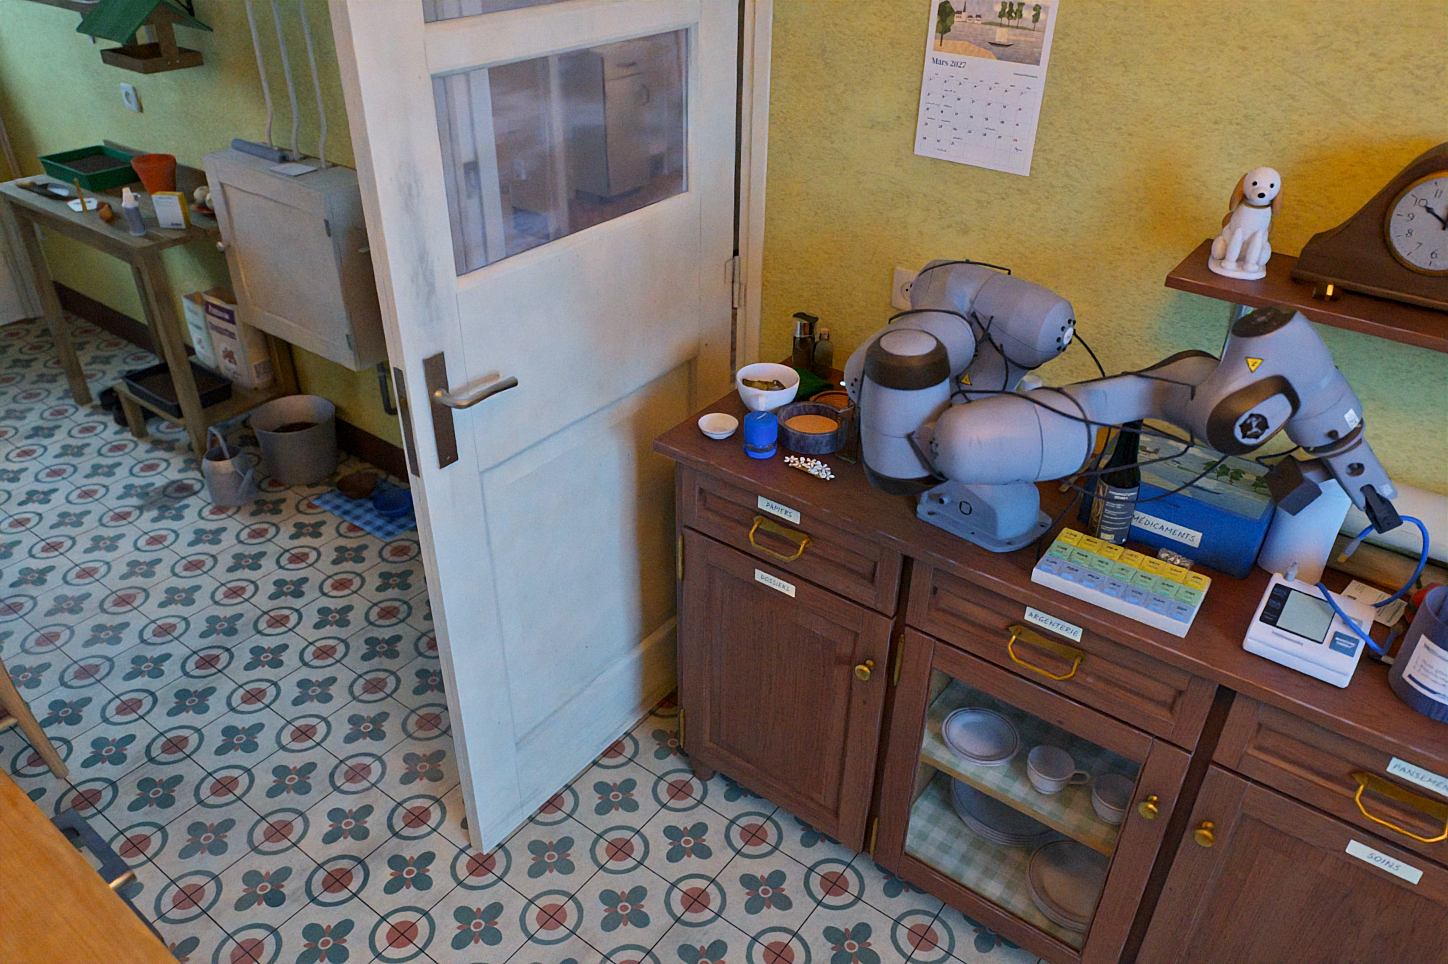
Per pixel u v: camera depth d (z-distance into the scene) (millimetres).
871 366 1267
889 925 2058
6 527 3124
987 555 1602
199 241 3511
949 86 1749
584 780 2351
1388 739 1298
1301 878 1482
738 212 4776
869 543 1700
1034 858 2013
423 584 2933
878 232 1952
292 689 2575
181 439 3574
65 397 3808
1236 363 1248
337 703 2538
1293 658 1387
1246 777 1474
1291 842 1473
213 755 2392
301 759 2387
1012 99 1696
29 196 3271
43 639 2711
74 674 2605
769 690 2015
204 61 3040
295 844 2192
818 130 1937
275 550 3053
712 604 2018
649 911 2074
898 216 1913
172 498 3270
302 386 3511
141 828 2219
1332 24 1405
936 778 2221
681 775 2369
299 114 2874
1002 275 1520
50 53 3575
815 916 2072
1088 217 1708
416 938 2015
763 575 1884
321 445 3308
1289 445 1671
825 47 1858
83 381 3731
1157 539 1613
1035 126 1692
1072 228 1731
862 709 1878
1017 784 1861
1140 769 1572
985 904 1907
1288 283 1456
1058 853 2032
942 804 2163
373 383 3236
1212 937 1627
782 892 2117
